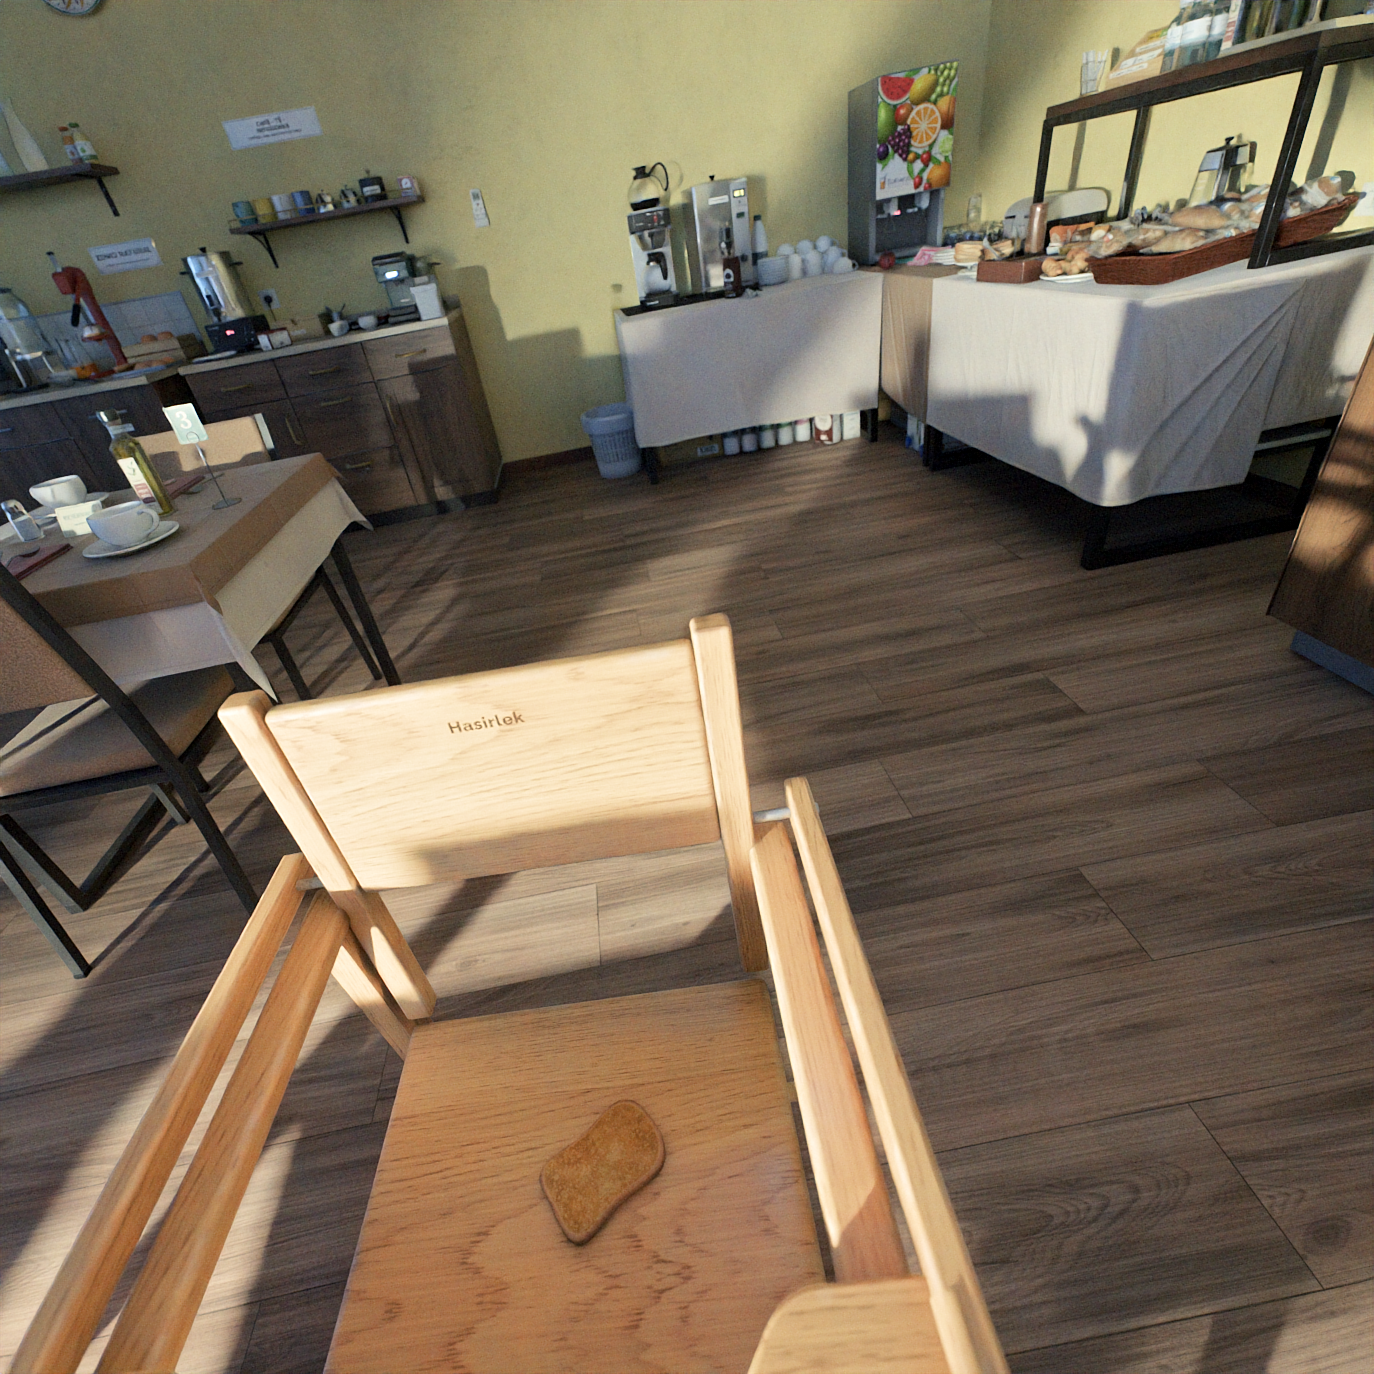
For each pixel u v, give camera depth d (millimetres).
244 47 2976
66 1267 326
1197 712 1548
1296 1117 910
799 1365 268
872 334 3205
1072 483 2084
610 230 3474
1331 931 1102
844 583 2308
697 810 485
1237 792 1350
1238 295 1725
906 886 1291
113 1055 1261
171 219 3248
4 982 1447
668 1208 459
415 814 474
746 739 1720
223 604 1234
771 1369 269
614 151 3308
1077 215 2679
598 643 2234
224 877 1602
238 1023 440
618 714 437
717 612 2280
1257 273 1740
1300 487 2101
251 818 1769
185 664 1241
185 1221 358
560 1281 436
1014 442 2347
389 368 3183
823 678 1881
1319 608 1513
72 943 1404
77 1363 313
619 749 452
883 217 3397
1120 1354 760
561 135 3253
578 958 1274
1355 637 1451
